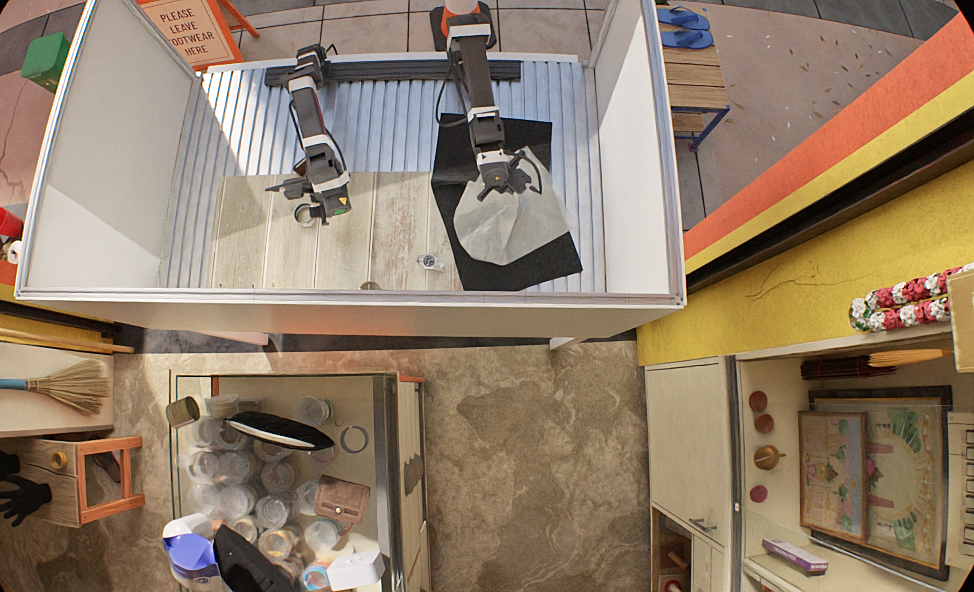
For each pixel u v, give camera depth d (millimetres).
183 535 1015
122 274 1257
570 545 2077
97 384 1998
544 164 1485
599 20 2477
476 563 2065
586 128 1522
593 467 2131
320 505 1181
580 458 2137
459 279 1435
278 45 2455
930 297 617
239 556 1108
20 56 2498
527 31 2462
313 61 1267
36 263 928
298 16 2485
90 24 987
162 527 2071
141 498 2065
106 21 1066
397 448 1409
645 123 1062
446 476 2125
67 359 1860
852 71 2459
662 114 927
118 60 1146
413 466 1593
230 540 1123
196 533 1090
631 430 2155
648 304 865
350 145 1500
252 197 1474
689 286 1616
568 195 1475
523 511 2102
